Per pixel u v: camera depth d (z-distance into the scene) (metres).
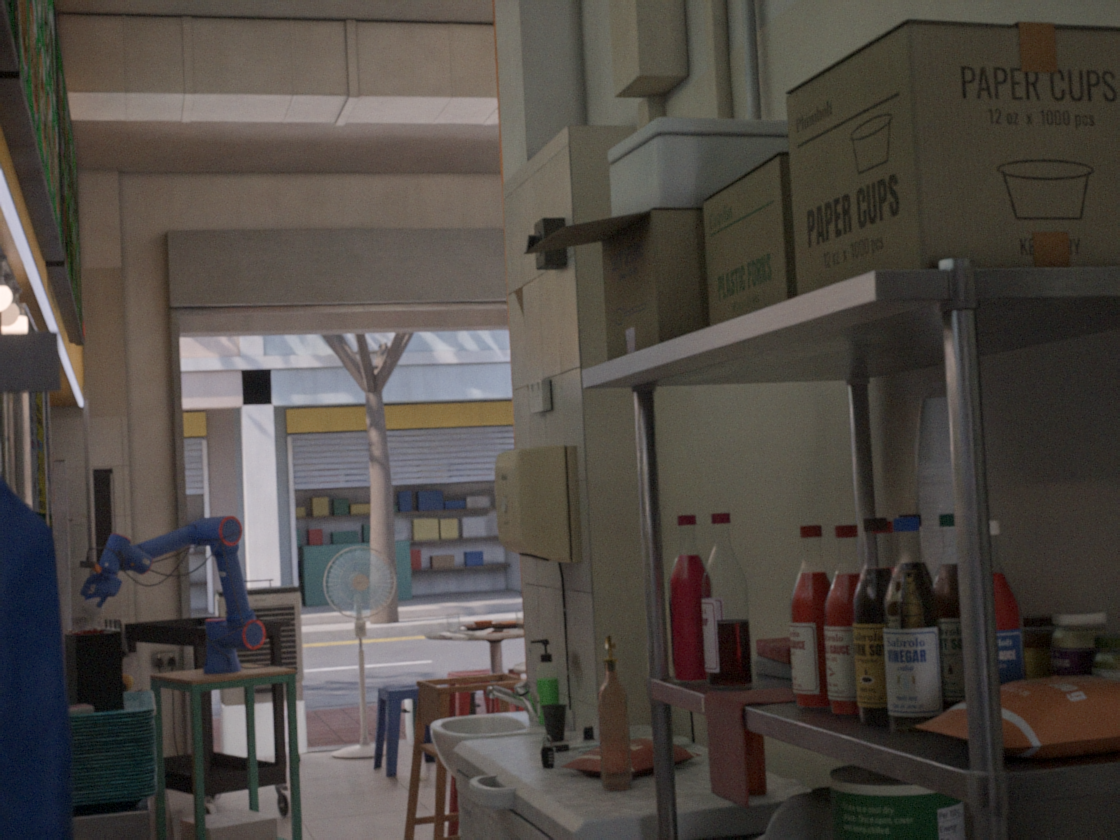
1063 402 2.511
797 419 3.504
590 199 4.456
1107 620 2.419
